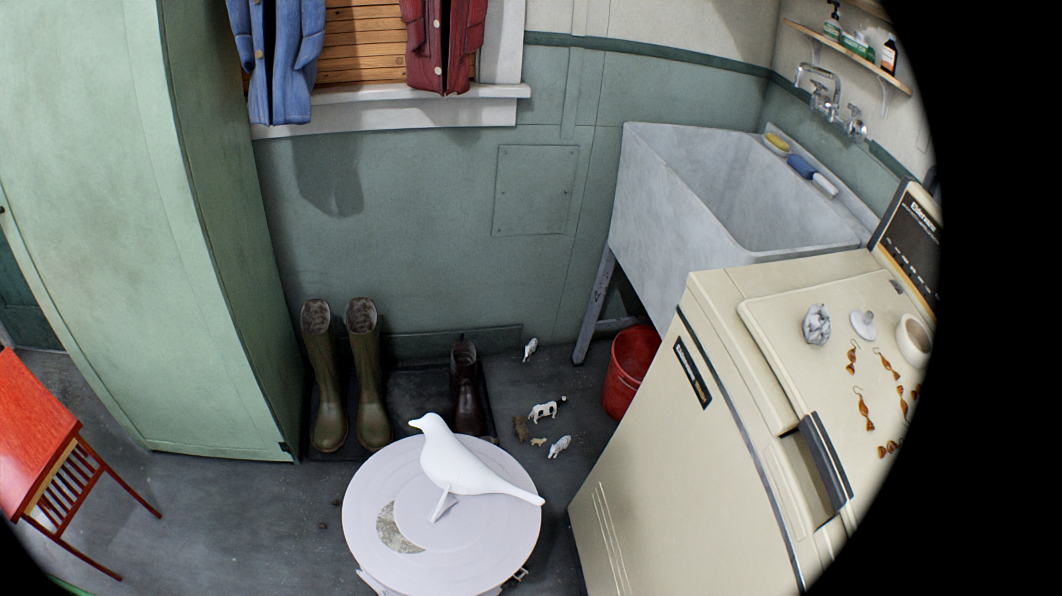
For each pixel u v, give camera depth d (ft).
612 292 5.095
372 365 4.382
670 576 1.730
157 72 1.864
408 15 2.773
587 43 3.389
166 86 1.916
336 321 4.922
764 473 1.242
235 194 3.043
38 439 2.210
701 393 1.769
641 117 3.840
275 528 3.573
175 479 3.826
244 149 3.256
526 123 3.808
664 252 3.123
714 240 2.469
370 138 3.761
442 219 4.295
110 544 2.990
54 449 2.192
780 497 1.115
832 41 2.325
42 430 2.284
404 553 1.918
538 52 3.444
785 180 3.228
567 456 4.269
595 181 4.204
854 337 1.396
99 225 2.327
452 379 4.833
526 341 5.411
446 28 3.147
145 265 2.539
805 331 1.427
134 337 2.897
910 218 1.655
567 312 5.197
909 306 1.486
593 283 4.973
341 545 3.502
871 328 1.388
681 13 3.248
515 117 3.711
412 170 3.974
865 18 2.014
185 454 4.094
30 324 4.604
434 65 2.965
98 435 4.046
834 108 2.592
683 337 1.964
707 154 3.821
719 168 3.916
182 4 1.942
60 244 2.358
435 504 2.088
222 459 4.119
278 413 3.685
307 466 4.169
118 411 3.433
